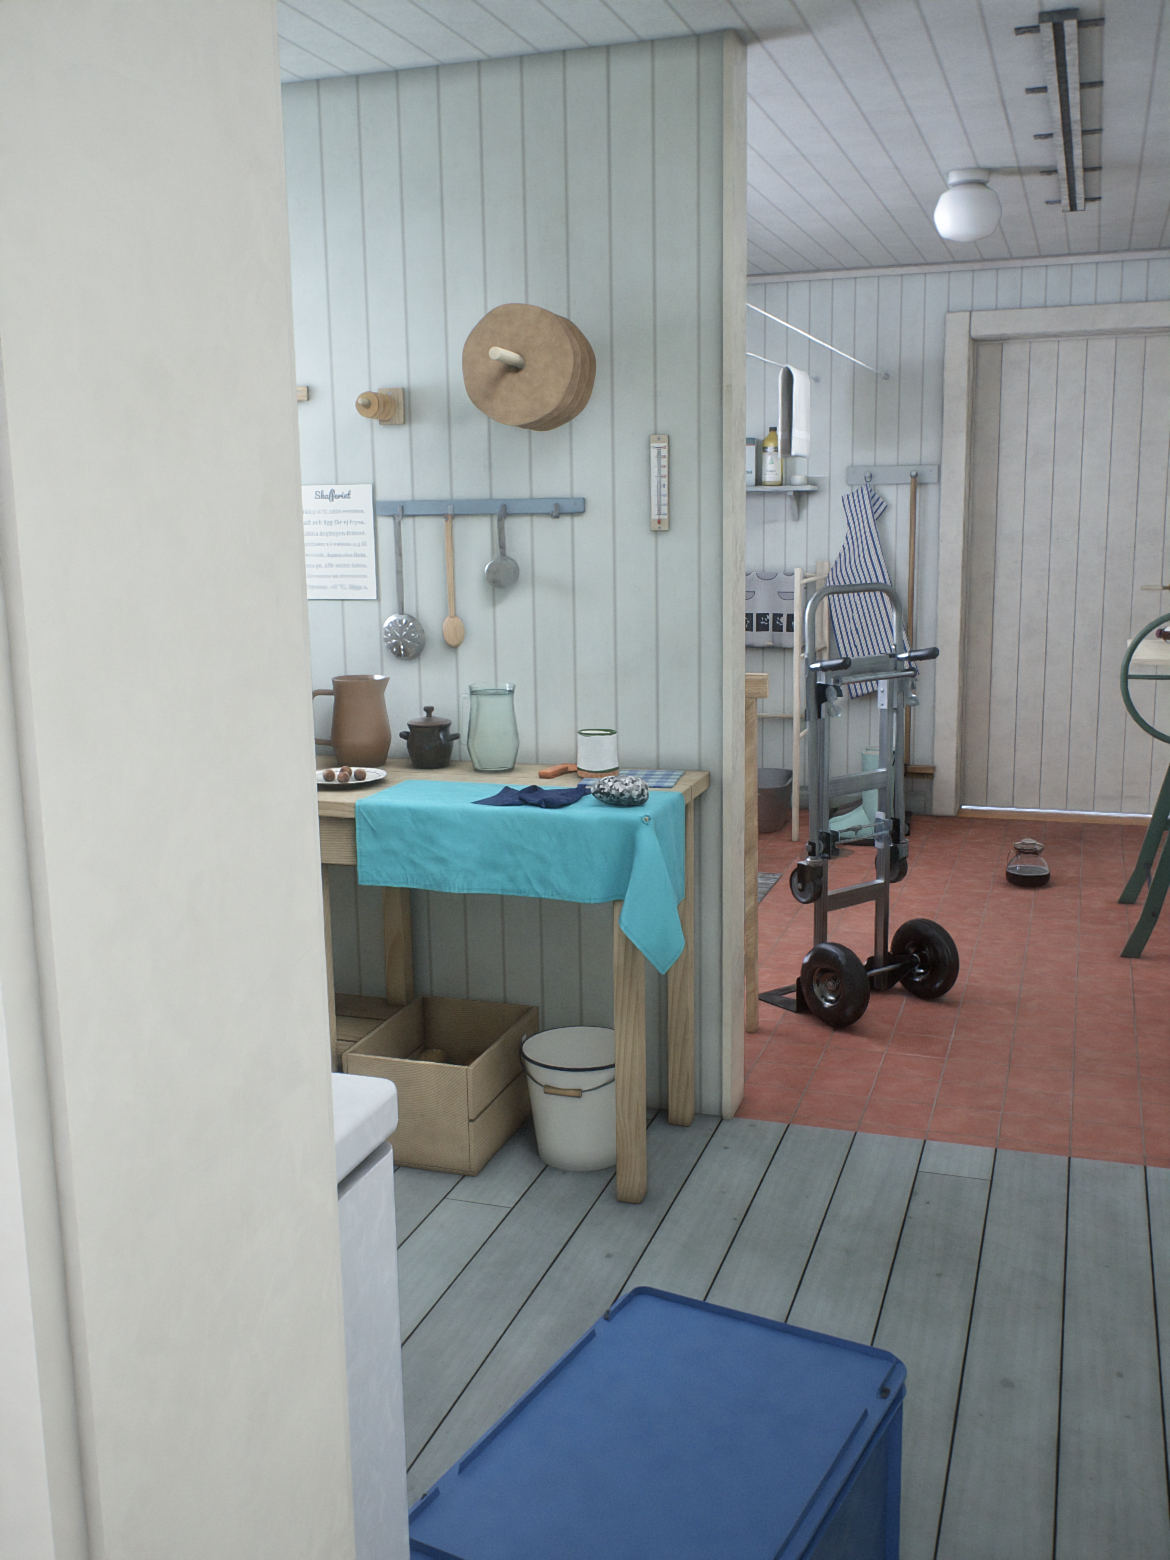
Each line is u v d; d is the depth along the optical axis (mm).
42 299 538
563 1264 2775
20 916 553
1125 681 4322
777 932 4837
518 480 3300
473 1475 1686
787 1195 3031
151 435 603
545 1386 1851
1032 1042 3842
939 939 4097
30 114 528
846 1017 3911
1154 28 3024
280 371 696
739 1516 1611
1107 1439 2239
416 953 3601
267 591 693
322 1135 768
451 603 3374
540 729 3392
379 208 3288
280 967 720
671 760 3306
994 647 6479
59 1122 574
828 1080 3617
